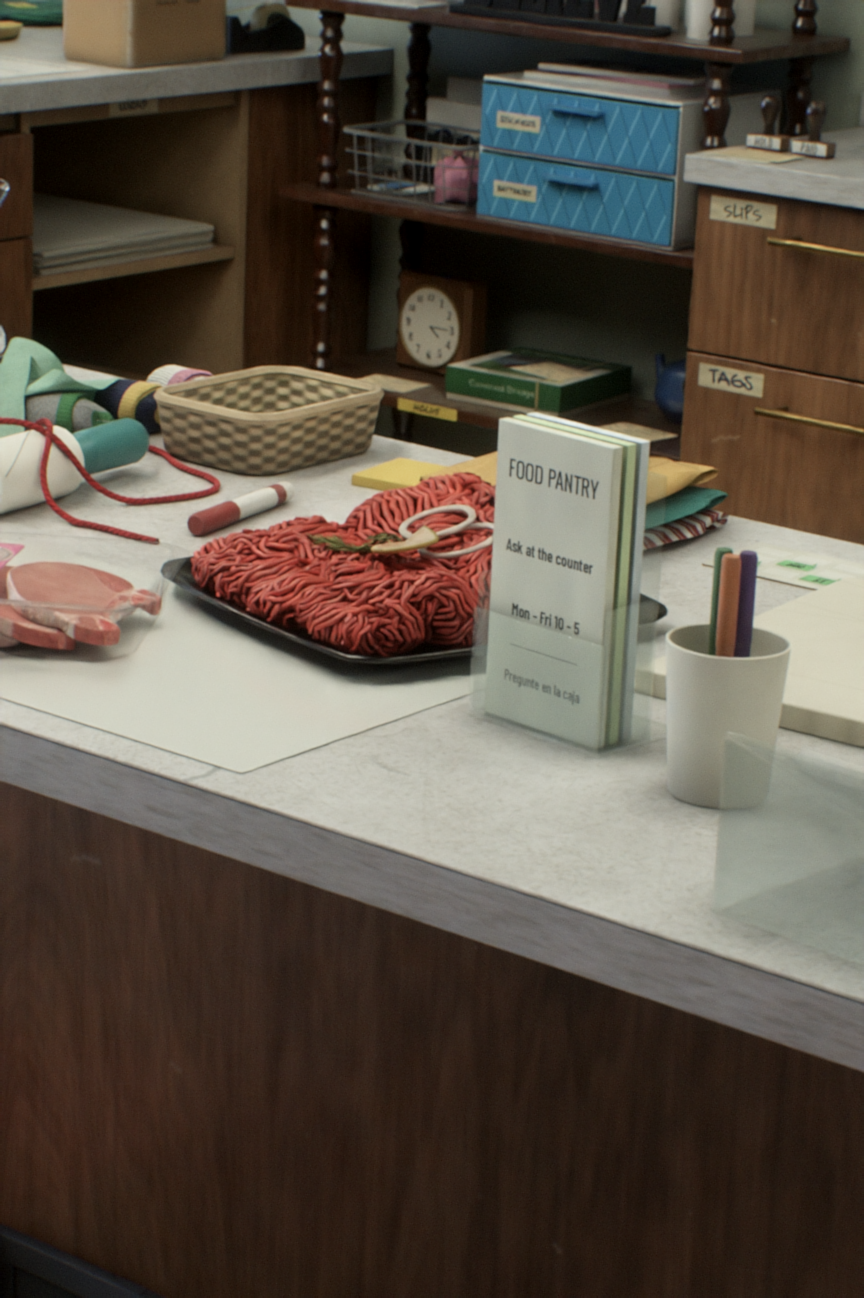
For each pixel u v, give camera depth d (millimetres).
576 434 1961
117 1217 2344
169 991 2263
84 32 4613
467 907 1780
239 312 4881
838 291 4082
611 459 1928
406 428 5053
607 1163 2044
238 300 4874
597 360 4807
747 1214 1982
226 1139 2257
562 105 4454
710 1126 1986
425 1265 2161
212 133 4833
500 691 2028
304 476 2625
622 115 4397
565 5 4453
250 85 4748
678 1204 2014
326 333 4845
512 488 1990
